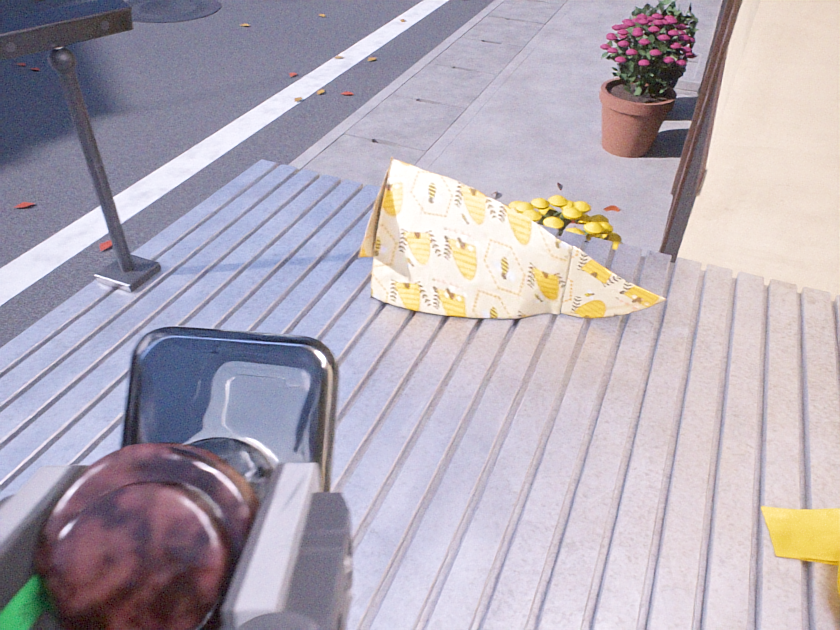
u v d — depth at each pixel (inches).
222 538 3.98
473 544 23.99
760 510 25.74
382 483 25.95
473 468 26.58
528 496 25.68
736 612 22.30
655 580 23.22
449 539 24.12
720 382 31.35
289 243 38.69
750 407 29.51
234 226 39.96
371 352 31.69
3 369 30.30
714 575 23.30
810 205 35.59
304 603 3.61
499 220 32.56
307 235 39.41
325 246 38.54
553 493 25.76
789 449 27.73
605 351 32.13
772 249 37.75
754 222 37.26
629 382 30.53
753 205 36.74
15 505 4.20
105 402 28.85
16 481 25.63
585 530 24.54
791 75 32.44
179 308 33.89
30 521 4.05
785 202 35.99
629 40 107.60
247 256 37.58
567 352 32.01
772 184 35.71
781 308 35.04
